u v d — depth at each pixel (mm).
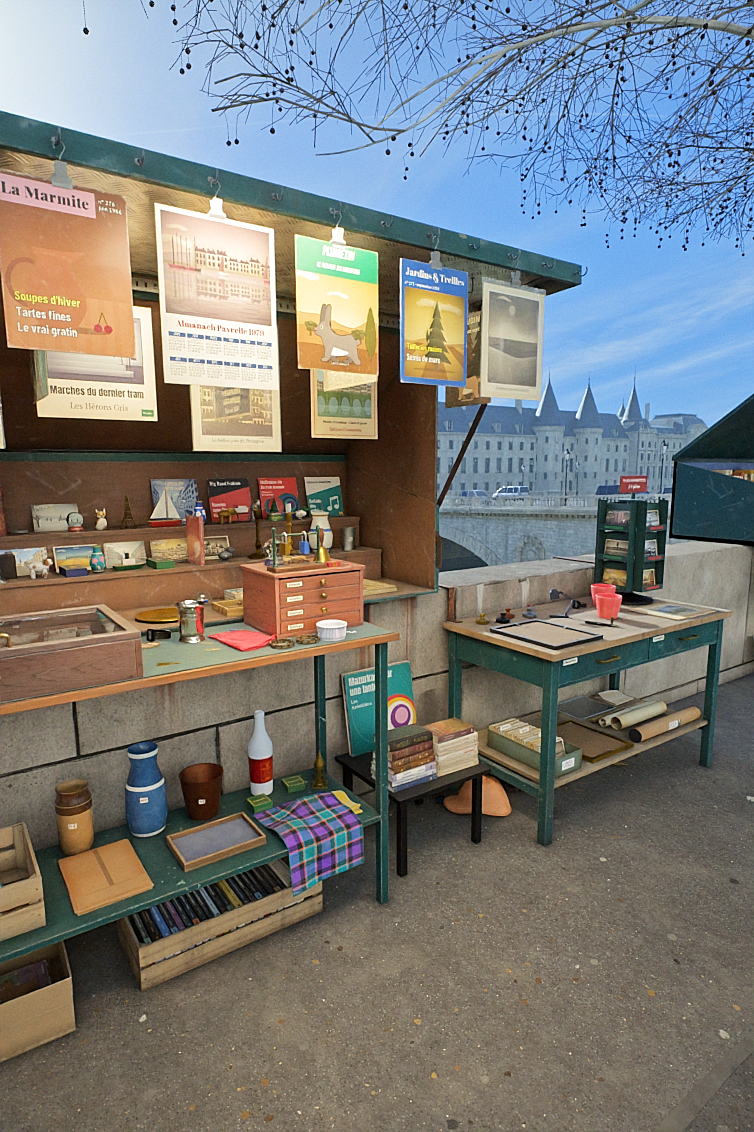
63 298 1137
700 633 2854
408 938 1948
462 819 2607
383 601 2580
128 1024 1651
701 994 1737
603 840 2456
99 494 2428
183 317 1258
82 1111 1428
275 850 1860
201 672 1621
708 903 2099
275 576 1851
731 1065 1530
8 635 1389
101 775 2037
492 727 2729
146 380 1885
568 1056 1556
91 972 1822
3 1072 1521
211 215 1260
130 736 2073
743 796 2778
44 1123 1402
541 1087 1478
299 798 2074
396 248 1720
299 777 2247
